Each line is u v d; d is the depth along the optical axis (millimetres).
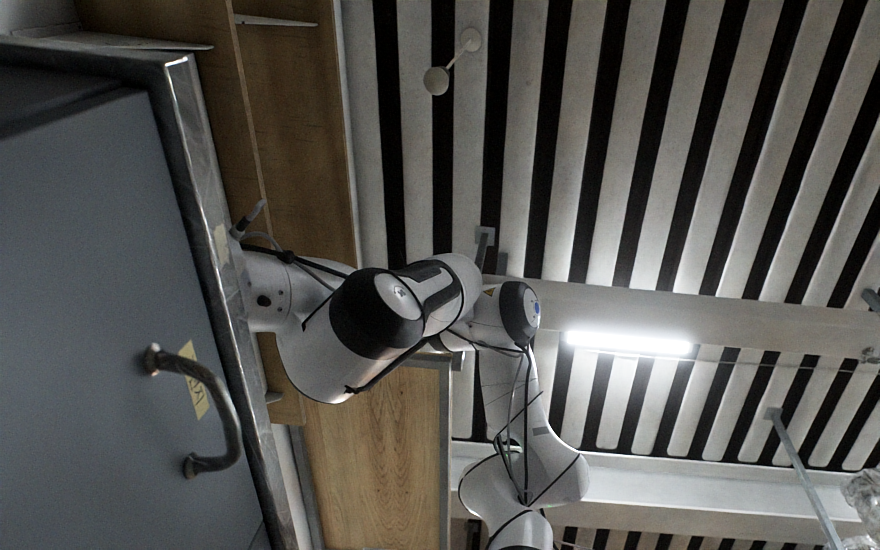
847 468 3201
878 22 1965
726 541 3656
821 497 3178
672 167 2253
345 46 2020
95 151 322
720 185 2293
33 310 290
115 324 350
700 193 2314
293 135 1290
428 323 831
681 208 2400
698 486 3149
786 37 2036
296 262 647
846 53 2034
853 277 2550
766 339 2181
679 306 2132
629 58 2034
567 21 2000
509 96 2111
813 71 2053
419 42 2011
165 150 386
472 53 2030
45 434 304
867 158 2227
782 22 2010
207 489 477
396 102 2171
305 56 1198
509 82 2086
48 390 304
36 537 304
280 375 1232
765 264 2535
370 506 2061
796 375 2894
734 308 2164
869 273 2510
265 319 623
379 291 603
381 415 1813
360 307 593
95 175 323
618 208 2351
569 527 3590
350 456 1918
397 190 2366
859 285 2544
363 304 594
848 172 2299
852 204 2333
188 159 391
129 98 345
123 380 362
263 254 632
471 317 979
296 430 1812
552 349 2756
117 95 343
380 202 2345
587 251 2503
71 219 309
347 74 2072
